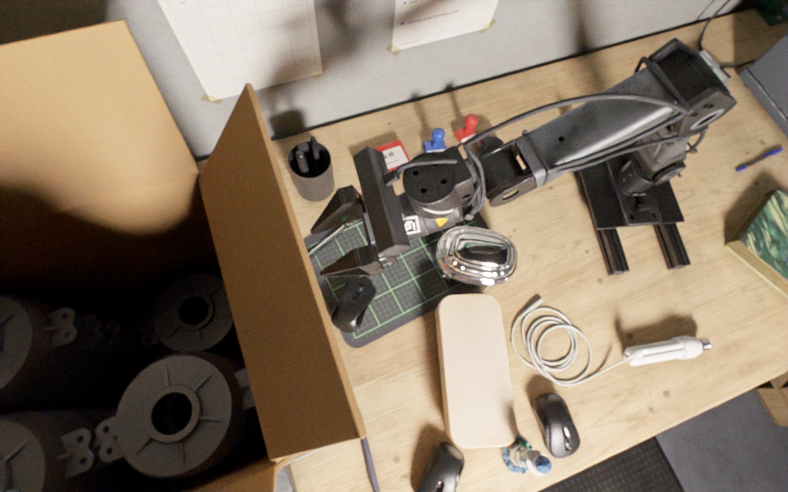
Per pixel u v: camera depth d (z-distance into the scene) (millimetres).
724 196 902
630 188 820
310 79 780
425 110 932
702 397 753
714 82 478
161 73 652
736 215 888
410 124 917
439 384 733
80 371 511
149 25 575
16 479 392
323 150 787
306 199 834
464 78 954
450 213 480
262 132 318
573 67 1001
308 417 293
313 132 895
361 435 250
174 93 696
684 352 745
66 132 365
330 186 817
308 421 294
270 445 342
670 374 764
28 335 436
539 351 757
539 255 829
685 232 866
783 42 902
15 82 333
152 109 377
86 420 481
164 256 565
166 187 427
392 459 688
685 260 811
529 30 882
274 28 651
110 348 538
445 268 742
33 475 394
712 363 775
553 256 830
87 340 499
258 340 346
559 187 885
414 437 702
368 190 459
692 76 452
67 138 368
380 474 680
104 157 387
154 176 412
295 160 799
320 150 794
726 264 847
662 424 733
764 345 793
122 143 385
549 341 771
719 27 1077
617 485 1456
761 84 968
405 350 750
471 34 828
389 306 773
